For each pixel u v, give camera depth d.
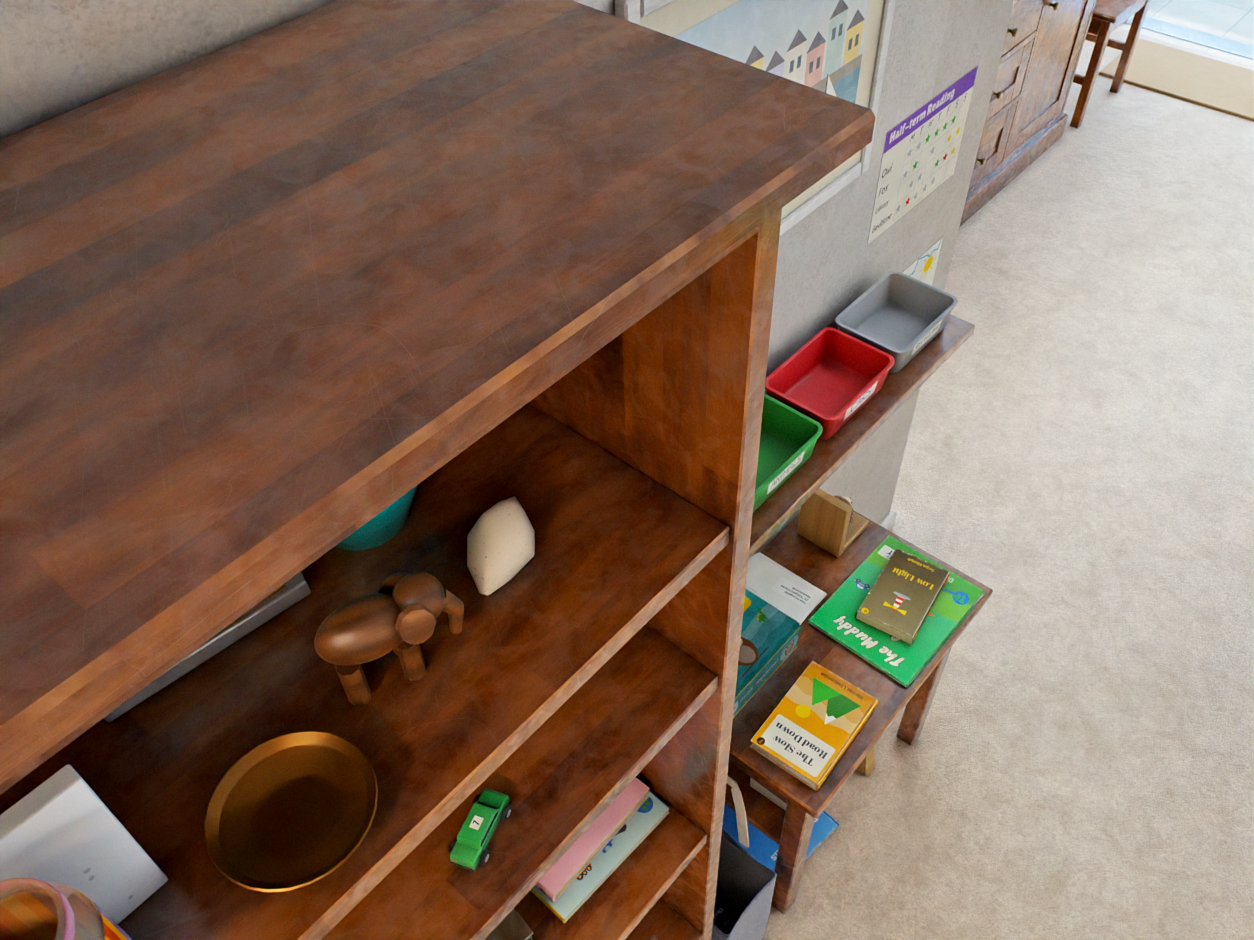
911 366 1.780
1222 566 2.739
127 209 0.599
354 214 0.593
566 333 0.523
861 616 1.953
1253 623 2.617
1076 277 3.587
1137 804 2.300
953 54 1.722
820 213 1.626
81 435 0.475
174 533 0.434
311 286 0.548
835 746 1.771
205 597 0.417
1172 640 2.587
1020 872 2.201
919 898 2.168
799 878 2.073
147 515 0.441
